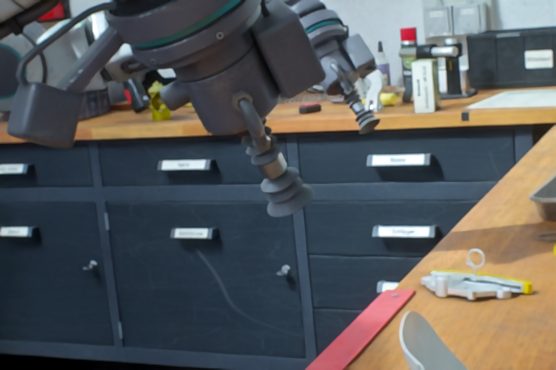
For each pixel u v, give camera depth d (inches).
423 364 24.30
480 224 47.04
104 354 110.26
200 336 104.76
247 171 98.64
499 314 34.23
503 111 86.12
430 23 111.73
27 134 16.22
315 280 98.04
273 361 101.77
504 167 88.33
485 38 102.40
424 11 111.98
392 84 118.84
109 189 105.60
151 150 102.59
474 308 35.10
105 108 117.57
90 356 111.10
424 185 91.58
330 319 98.24
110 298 108.38
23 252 111.99
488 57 102.80
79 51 41.42
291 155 96.33
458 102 95.16
